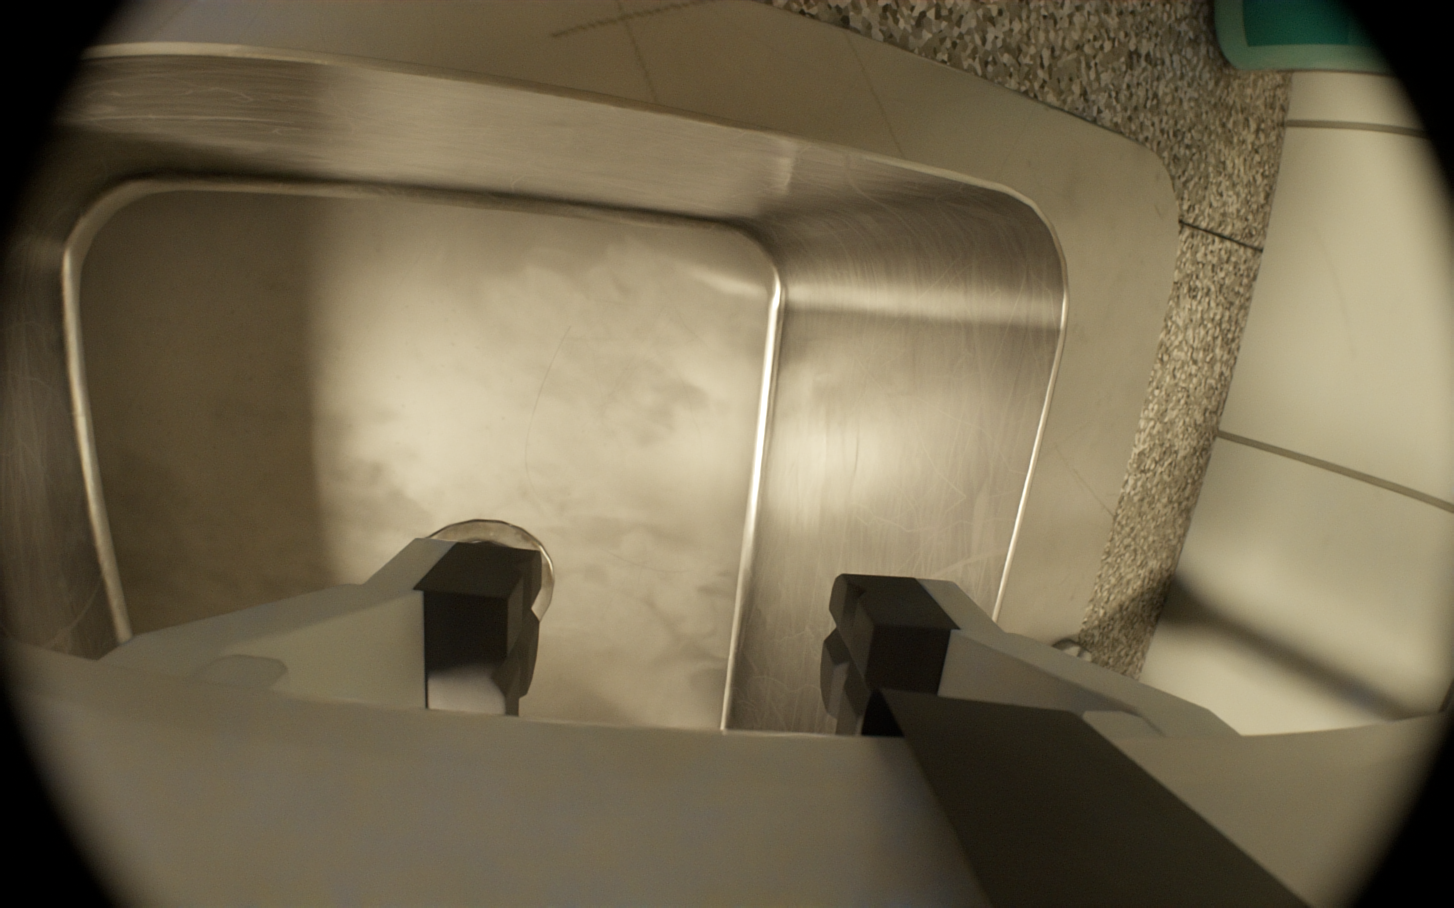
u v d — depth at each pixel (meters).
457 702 0.066
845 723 0.074
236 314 0.248
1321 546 0.272
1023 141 0.193
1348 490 0.261
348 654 0.056
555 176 0.229
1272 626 0.291
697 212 0.302
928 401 0.282
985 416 0.258
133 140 0.163
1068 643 0.291
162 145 0.173
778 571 0.384
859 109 0.164
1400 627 0.241
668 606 0.391
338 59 0.111
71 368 0.221
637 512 0.362
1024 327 0.241
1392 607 0.244
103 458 0.237
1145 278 0.243
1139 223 0.231
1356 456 0.258
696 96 0.145
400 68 0.117
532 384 0.314
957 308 0.264
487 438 0.312
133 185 0.215
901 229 0.261
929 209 0.234
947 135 0.180
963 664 0.067
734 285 0.348
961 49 0.176
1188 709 0.053
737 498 0.391
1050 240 0.215
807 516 0.357
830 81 0.158
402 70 0.117
